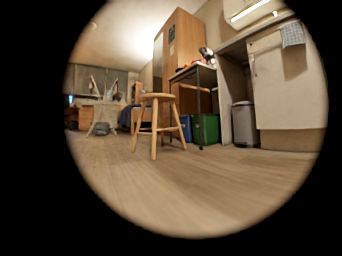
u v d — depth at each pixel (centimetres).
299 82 63.6
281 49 71.4
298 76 64.0
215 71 119.6
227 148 93.6
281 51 71.5
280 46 71.8
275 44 74.3
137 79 542.0
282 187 33.7
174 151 92.1
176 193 37.0
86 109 338.9
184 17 181.1
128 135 203.3
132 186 40.6
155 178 47.9
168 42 188.7
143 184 42.5
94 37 272.4
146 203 31.2
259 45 83.0
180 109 154.9
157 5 212.9
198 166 60.4
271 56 76.5
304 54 60.9
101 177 45.0
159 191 38.1
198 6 222.5
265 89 79.3
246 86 149.3
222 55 118.0
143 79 485.7
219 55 117.1
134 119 210.8
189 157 75.9
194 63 102.5
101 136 186.4
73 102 364.9
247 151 81.1
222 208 28.7
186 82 151.0
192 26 190.8
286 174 41.9
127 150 96.3
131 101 502.2
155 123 79.6
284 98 69.9
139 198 33.5
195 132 116.1
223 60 120.8
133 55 390.7
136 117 213.6
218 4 189.9
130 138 166.8
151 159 71.5
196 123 115.0
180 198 34.2
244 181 42.0
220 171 52.8
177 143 123.3
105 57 380.5
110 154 82.4
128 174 50.8
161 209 29.0
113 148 102.3
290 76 67.5
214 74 127.7
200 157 75.0
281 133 75.2
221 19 184.3
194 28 193.4
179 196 35.3
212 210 28.2
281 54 71.5
